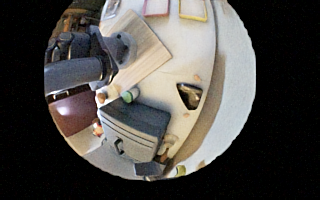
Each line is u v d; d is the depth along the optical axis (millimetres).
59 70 79
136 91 379
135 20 335
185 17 259
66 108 720
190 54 290
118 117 283
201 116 304
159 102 368
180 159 253
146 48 337
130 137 260
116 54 295
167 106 356
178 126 349
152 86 368
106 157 322
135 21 336
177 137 355
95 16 1736
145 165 51
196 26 260
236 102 93
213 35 240
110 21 409
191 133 343
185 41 289
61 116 588
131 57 330
